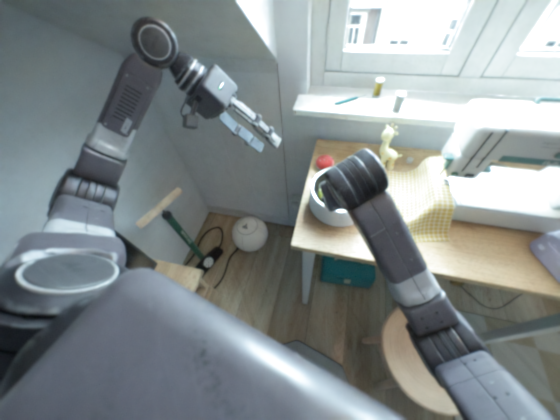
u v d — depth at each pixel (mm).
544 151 478
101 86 813
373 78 790
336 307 1250
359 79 803
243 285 1356
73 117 744
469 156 528
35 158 666
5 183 614
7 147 606
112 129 405
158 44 375
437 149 877
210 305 122
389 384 892
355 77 801
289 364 99
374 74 779
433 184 657
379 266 369
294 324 1216
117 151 421
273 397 90
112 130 406
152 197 1129
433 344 349
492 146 496
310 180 802
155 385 94
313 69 813
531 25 601
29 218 675
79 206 344
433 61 712
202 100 448
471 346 329
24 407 93
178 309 113
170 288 124
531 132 459
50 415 91
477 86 736
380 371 1075
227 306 1293
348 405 90
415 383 690
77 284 174
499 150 499
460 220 657
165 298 117
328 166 799
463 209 620
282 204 1412
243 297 1316
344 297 1277
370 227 325
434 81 753
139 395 93
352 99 776
